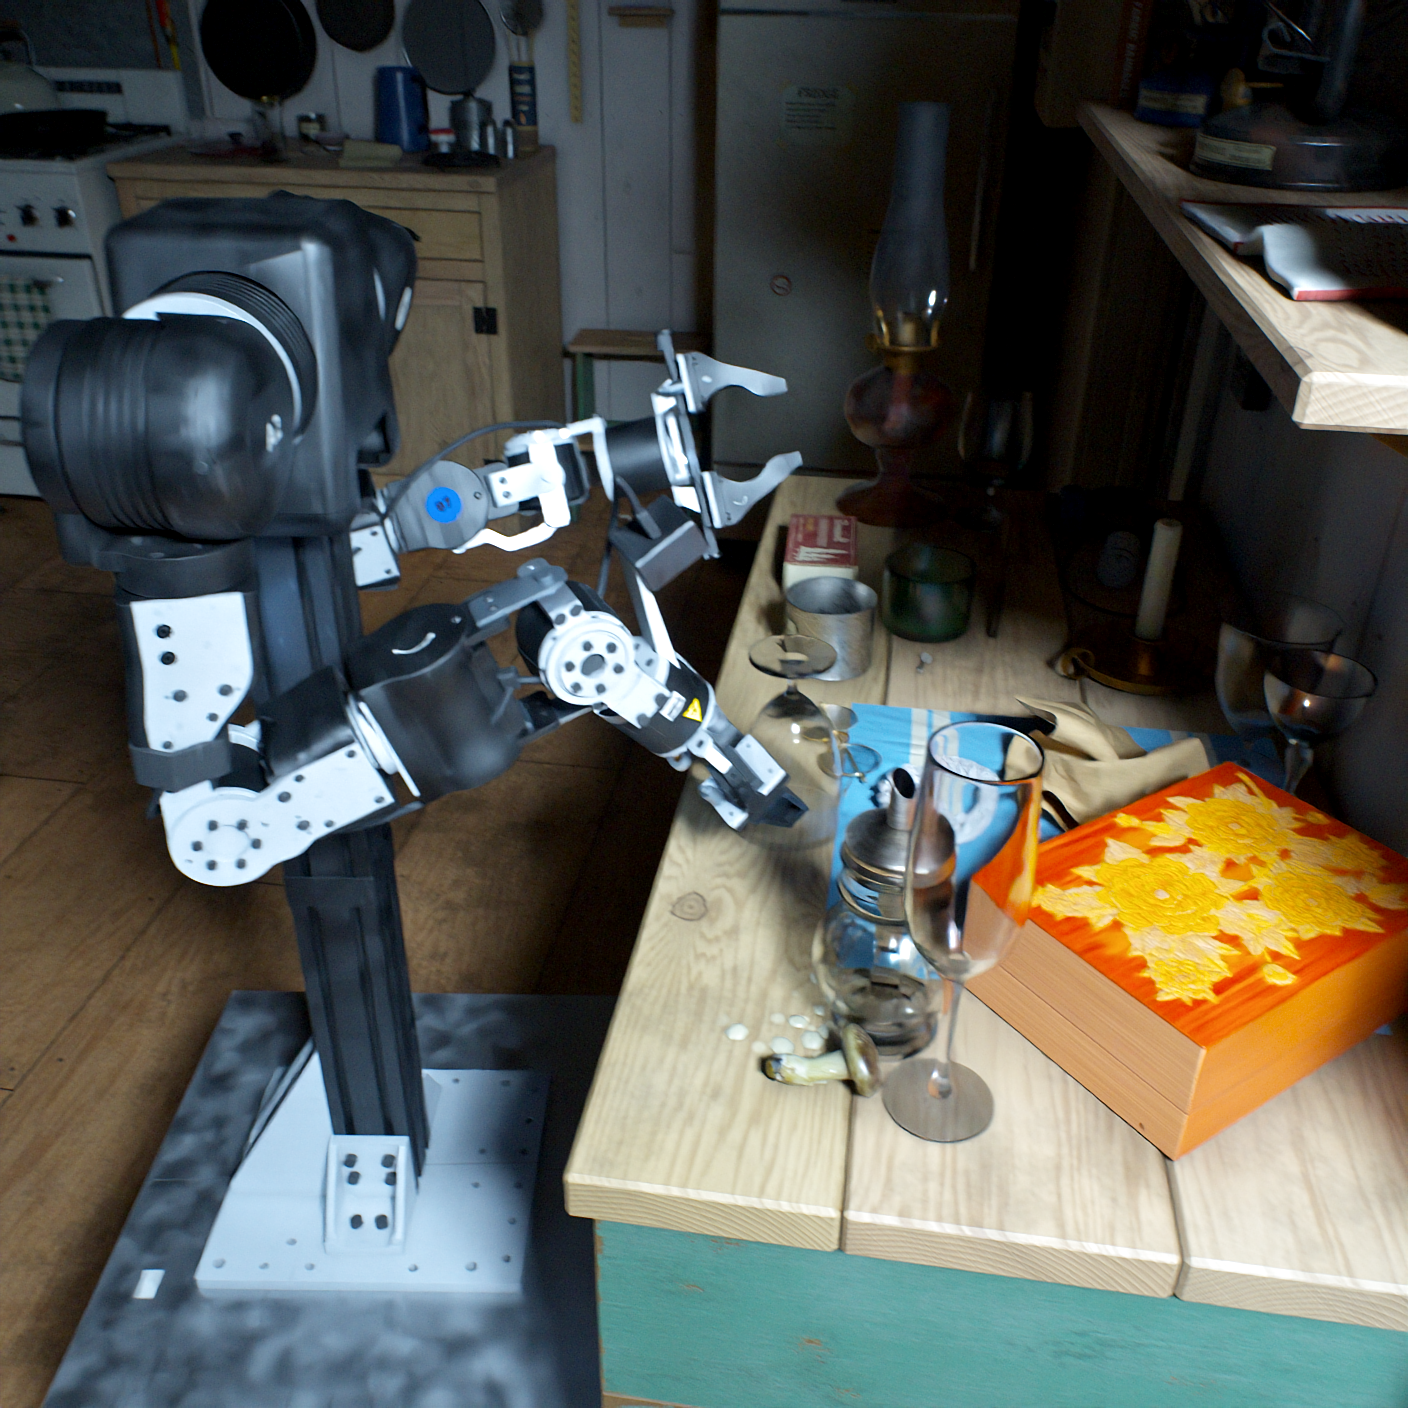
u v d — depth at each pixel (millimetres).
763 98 2721
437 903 2178
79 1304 1536
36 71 3476
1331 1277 607
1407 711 837
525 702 799
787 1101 694
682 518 748
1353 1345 638
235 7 3360
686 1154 663
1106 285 2296
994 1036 737
